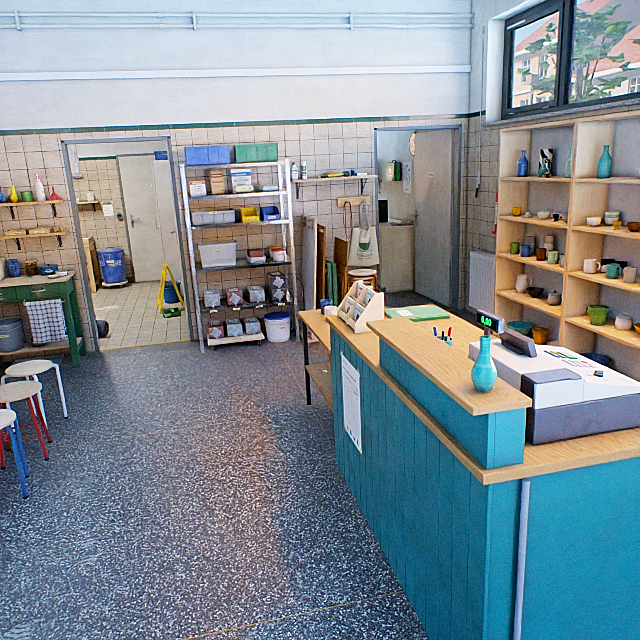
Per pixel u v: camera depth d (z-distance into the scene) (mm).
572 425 1585
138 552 2635
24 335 5484
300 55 5402
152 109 5229
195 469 3341
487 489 1471
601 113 4076
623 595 1708
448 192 6318
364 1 5408
